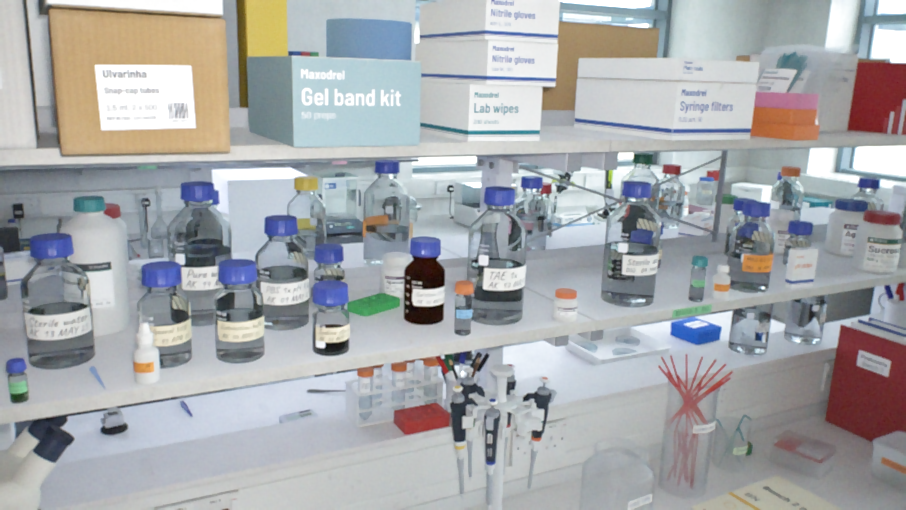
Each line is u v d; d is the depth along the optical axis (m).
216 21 0.857
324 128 0.995
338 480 1.522
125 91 0.829
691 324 2.854
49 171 3.699
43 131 1.083
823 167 6.036
